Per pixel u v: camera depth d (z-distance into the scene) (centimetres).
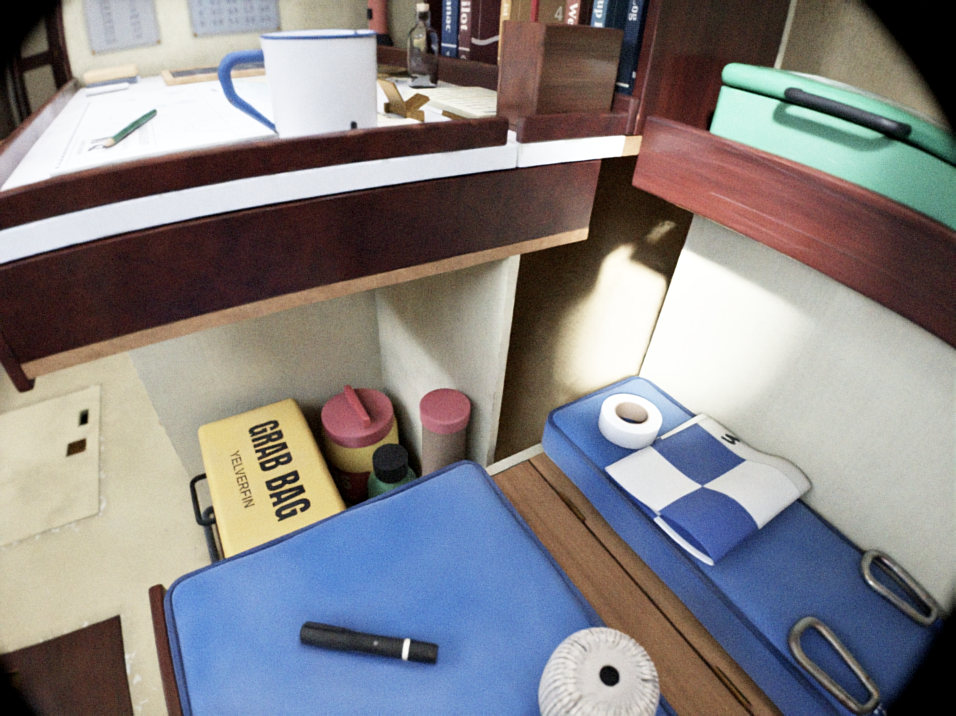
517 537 44.9
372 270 38.0
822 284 42.3
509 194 40.6
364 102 32.9
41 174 32.0
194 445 82.8
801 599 40.0
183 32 76.1
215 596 38.9
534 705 33.5
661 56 40.0
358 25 90.3
